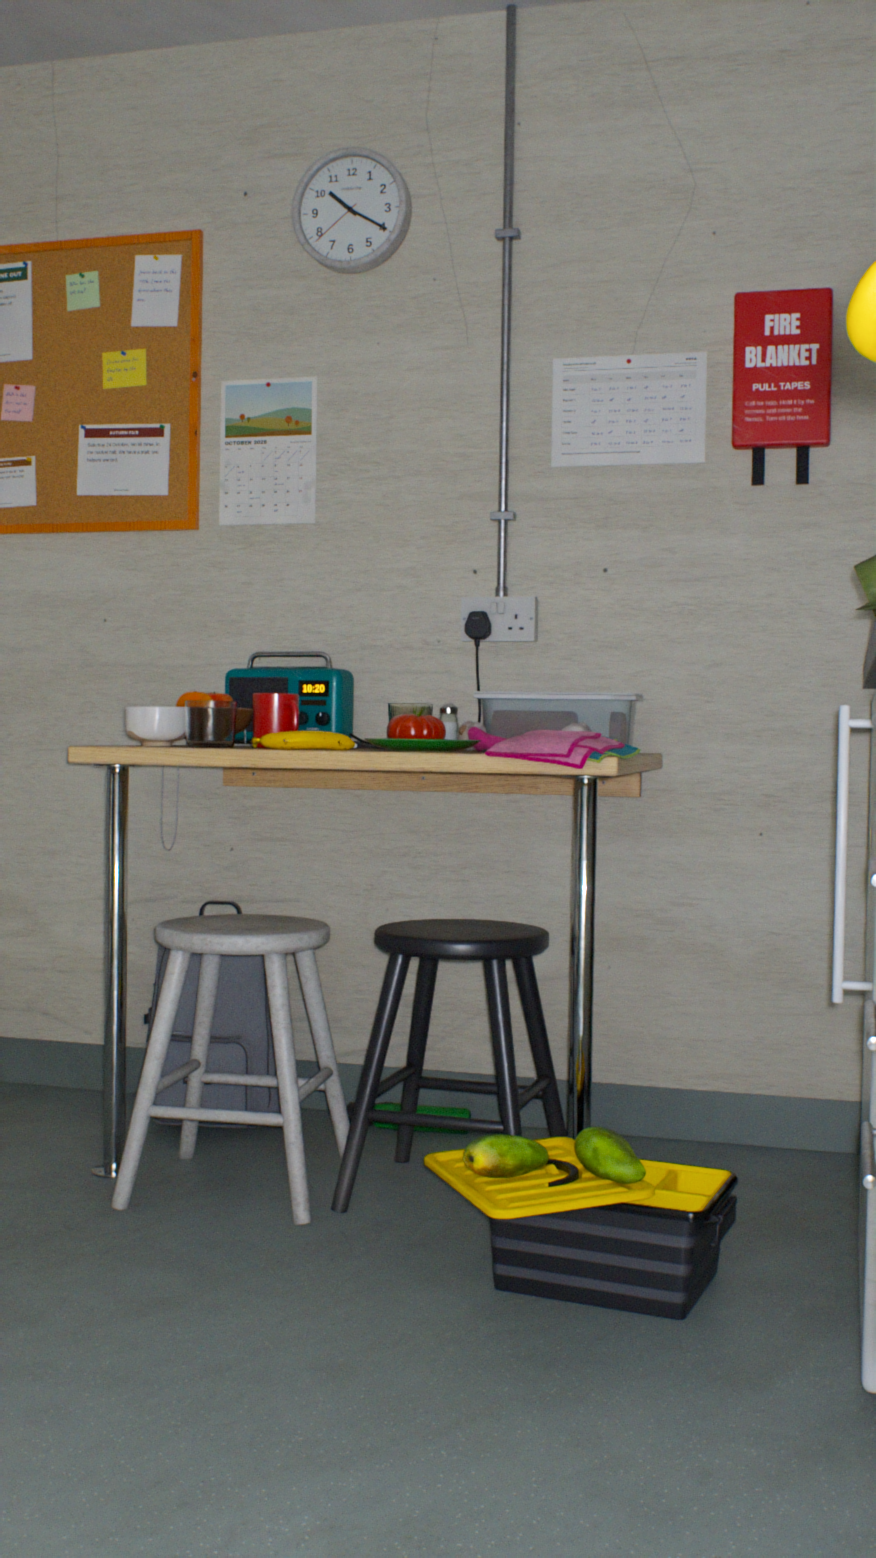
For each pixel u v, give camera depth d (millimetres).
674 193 2888
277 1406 1737
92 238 3187
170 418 3156
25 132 3241
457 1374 1834
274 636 3119
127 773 2628
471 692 3014
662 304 2899
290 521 3102
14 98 3246
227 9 2978
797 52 2823
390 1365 1857
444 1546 1441
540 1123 2994
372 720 3068
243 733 3028
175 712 2649
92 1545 1430
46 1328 1950
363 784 3049
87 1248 2256
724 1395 1785
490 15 2973
